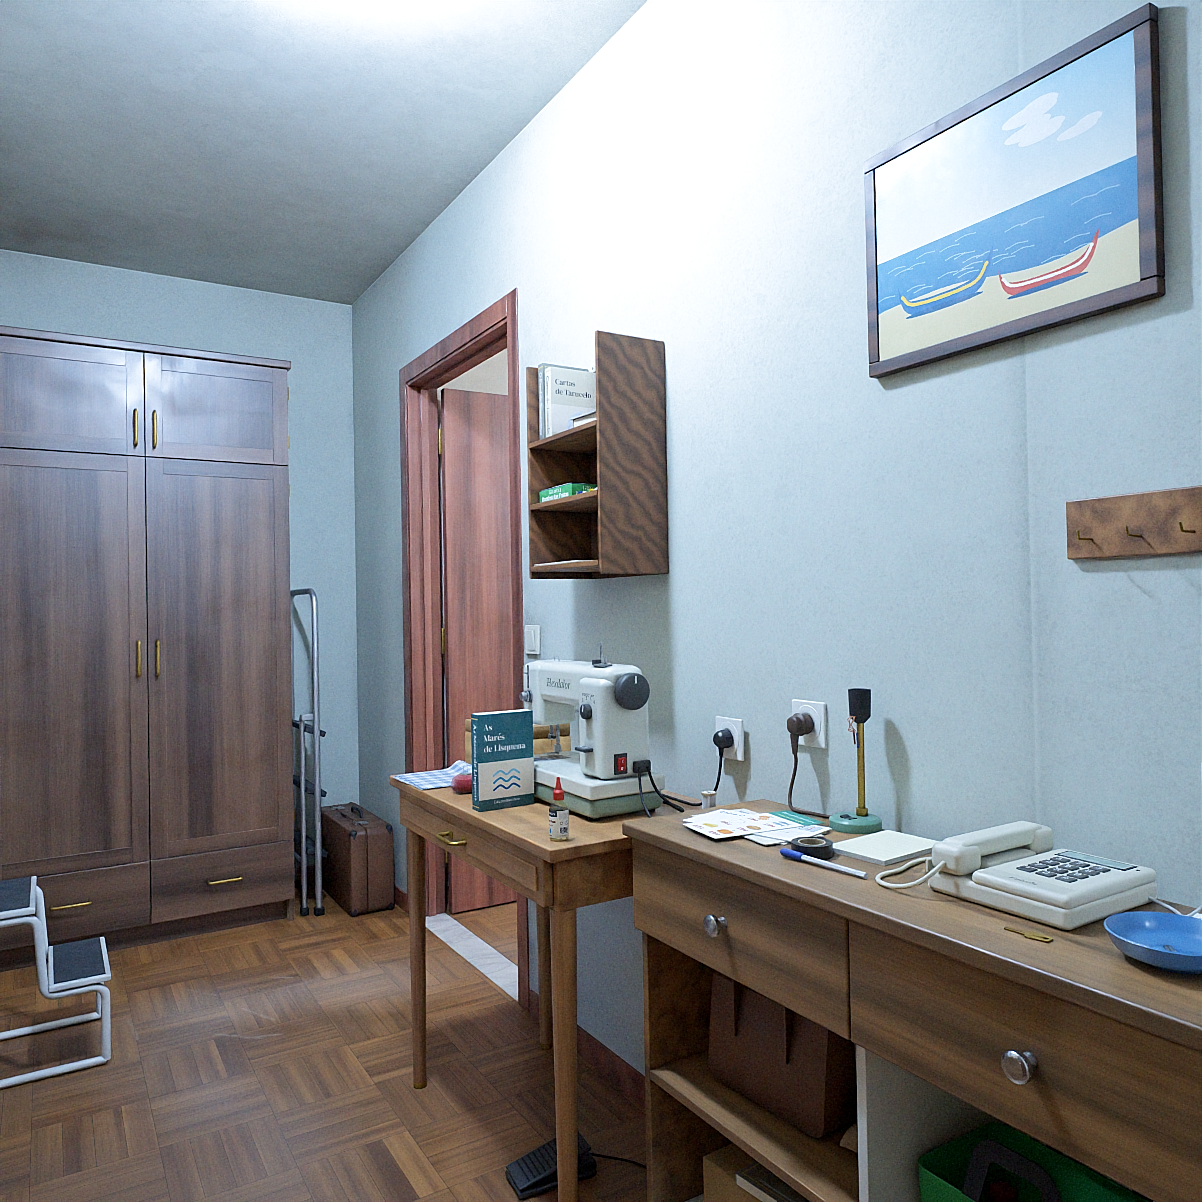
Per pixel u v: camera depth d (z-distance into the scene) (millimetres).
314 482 3976
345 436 4052
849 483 1561
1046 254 1232
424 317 3298
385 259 3553
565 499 2051
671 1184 1555
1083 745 1213
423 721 3468
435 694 3495
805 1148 1305
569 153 2380
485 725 1831
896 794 1481
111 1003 2733
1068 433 1226
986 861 1135
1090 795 1205
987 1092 960
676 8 1973
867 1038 1101
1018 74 1284
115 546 3137
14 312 3405
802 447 1657
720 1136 1612
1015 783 1298
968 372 1358
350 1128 2047
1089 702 1205
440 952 3093
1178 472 1108
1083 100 1186
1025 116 1256
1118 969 895
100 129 2568
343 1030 2528
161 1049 2437
